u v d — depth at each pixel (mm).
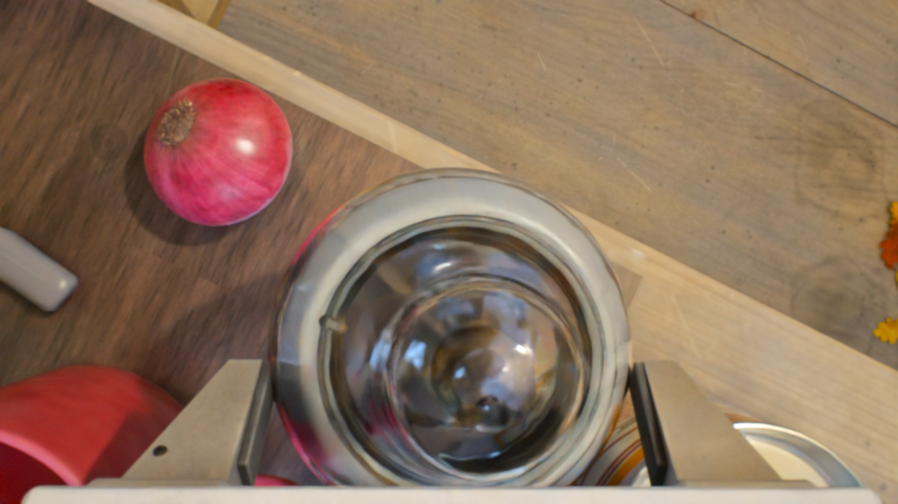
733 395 296
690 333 295
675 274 294
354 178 280
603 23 1169
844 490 109
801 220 1201
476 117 1147
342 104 281
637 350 292
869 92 1214
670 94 1180
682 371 162
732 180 1189
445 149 286
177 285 273
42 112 269
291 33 1119
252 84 276
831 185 1206
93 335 270
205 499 108
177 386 273
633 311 292
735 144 1190
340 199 279
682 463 143
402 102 1136
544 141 1158
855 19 1213
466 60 1146
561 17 1162
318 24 1124
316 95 280
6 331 267
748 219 1191
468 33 1147
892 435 303
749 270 1191
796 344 299
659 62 1178
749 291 1191
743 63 1193
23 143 268
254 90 250
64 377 239
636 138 1173
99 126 271
